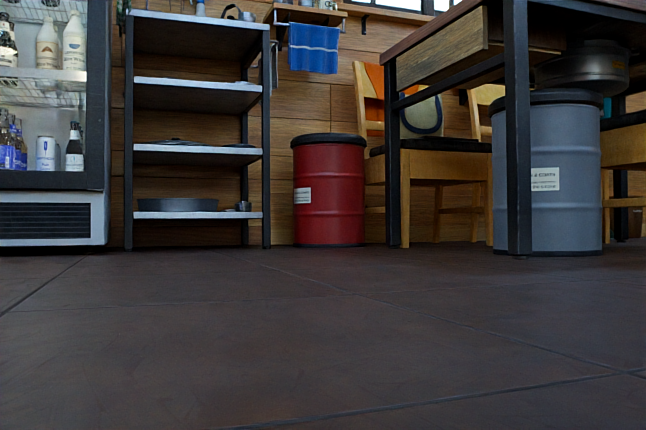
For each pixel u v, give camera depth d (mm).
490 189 2166
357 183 2148
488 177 2164
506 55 1347
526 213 1319
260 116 2494
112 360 355
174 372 326
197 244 2380
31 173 1591
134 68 2305
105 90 1726
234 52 2317
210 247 2200
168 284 819
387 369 331
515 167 1319
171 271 1053
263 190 2043
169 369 333
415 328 461
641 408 252
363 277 910
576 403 262
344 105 2637
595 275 900
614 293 668
